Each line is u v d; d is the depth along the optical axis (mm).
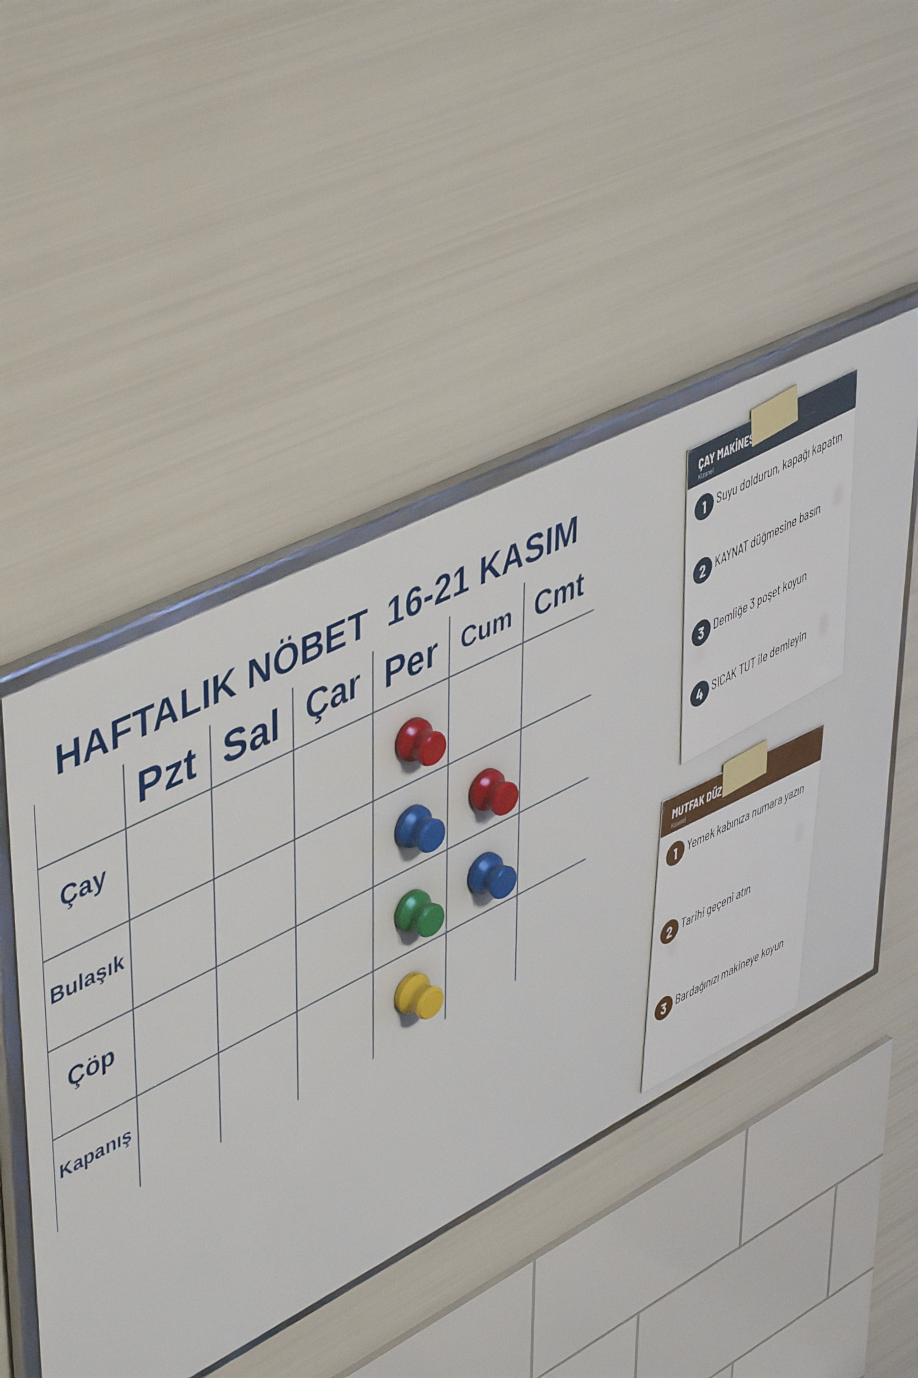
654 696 2101
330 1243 2070
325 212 1780
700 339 2032
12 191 1631
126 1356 1975
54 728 1755
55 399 1696
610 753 2091
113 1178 1911
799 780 2240
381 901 1988
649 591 2060
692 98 1950
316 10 1725
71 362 1695
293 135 1744
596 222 1930
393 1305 2163
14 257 1646
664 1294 2369
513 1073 2139
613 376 1989
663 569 2062
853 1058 2437
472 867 2033
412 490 1903
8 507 1700
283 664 1858
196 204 1715
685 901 2199
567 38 1860
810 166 2046
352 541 1864
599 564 2018
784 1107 2390
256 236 1752
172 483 1773
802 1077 2405
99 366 1709
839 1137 2456
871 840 2330
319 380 1821
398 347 1854
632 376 2001
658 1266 2350
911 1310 2634
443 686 1958
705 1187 2356
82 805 1789
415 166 1814
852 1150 2475
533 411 1950
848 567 2196
